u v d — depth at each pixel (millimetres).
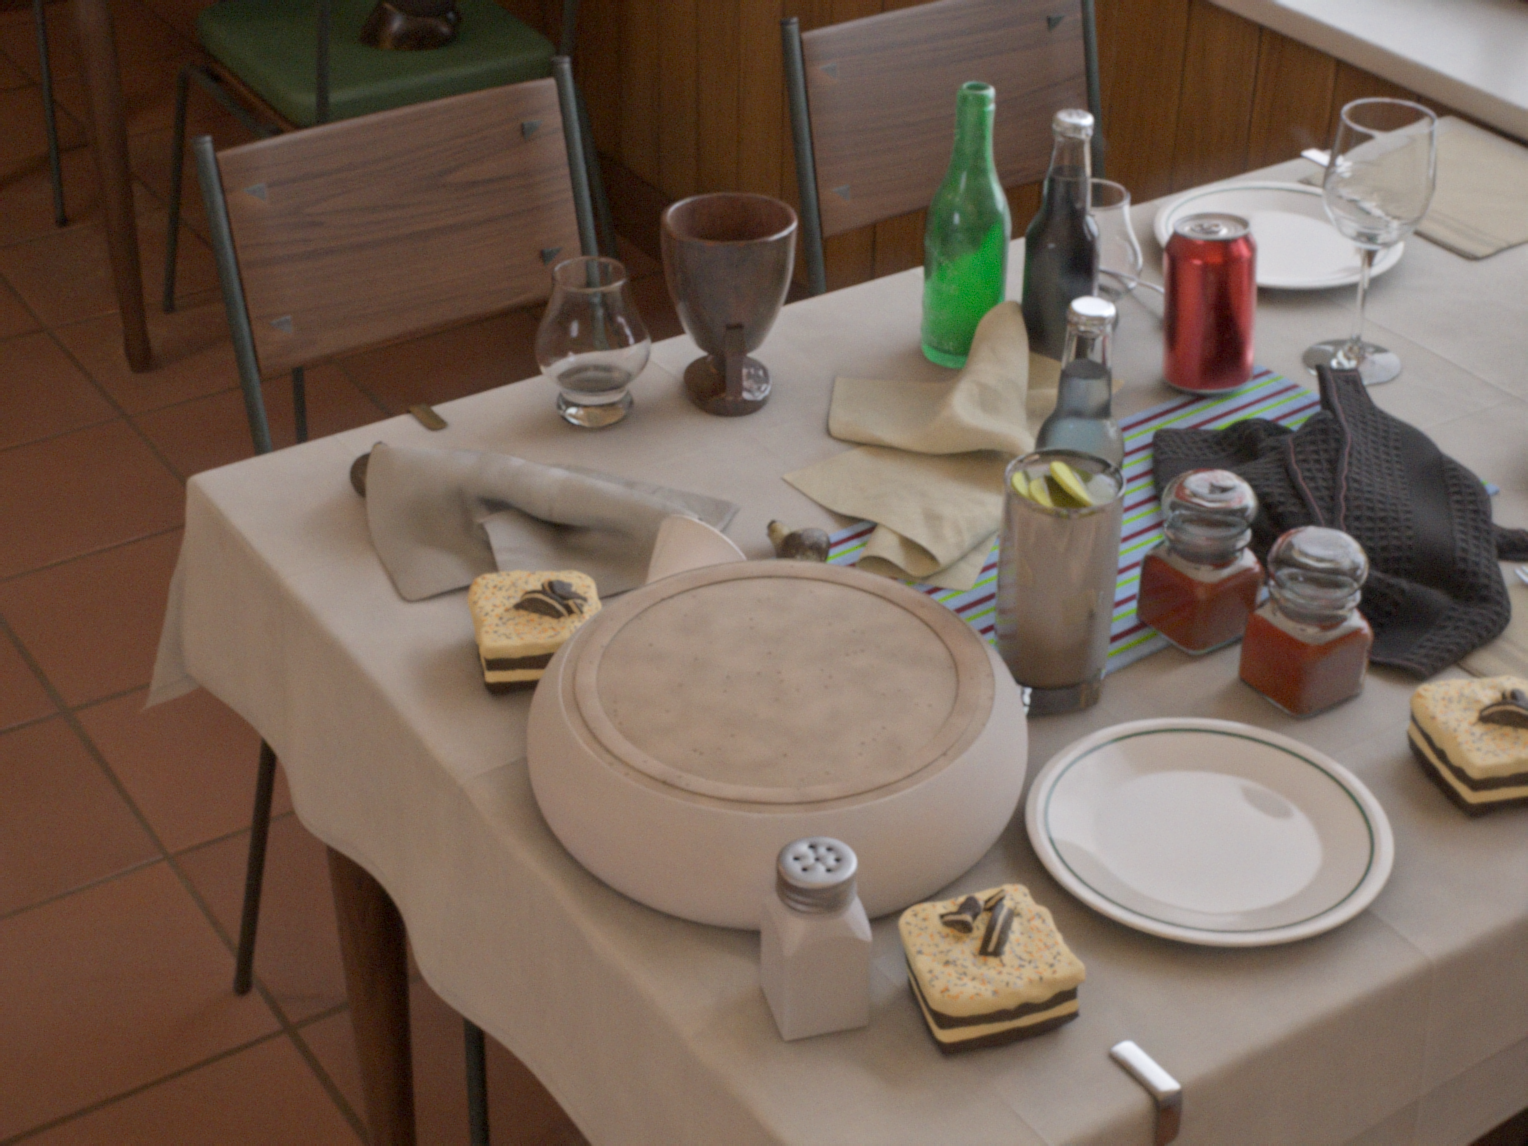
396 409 3350
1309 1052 1277
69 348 3490
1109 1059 1243
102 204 3286
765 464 1733
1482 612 1549
